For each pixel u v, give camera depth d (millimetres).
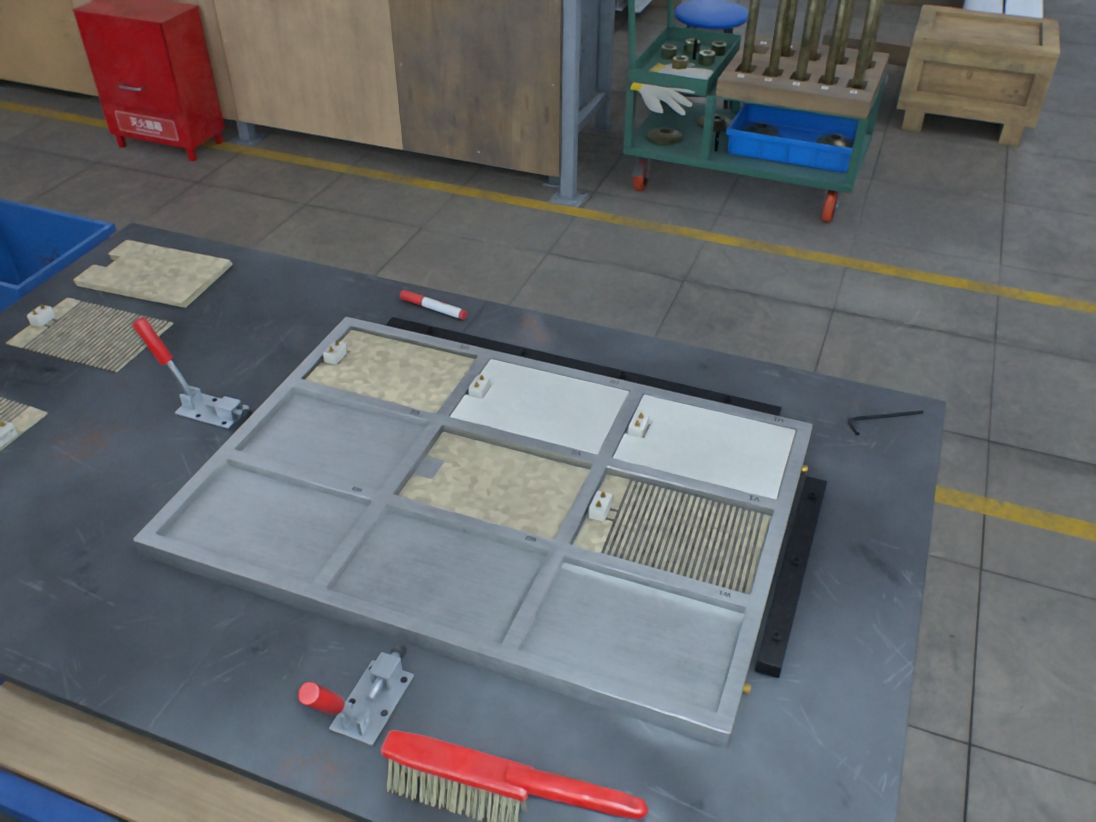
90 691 1141
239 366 1624
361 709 1116
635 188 3781
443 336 1652
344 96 3828
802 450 1419
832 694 1137
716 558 1272
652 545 1290
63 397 1561
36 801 1671
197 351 1657
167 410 1536
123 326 1709
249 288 1809
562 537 1287
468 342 1639
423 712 1119
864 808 1030
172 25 3708
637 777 1057
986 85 4053
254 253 1905
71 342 1672
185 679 1153
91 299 1780
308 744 1088
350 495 1354
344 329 1654
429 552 1287
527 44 3417
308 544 1298
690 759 1074
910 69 4105
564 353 1652
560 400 1509
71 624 1215
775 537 1287
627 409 1491
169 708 1123
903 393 1569
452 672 1161
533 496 1365
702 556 1275
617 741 1091
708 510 1340
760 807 1031
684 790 1046
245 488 1380
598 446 1427
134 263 1854
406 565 1270
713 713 1084
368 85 3757
